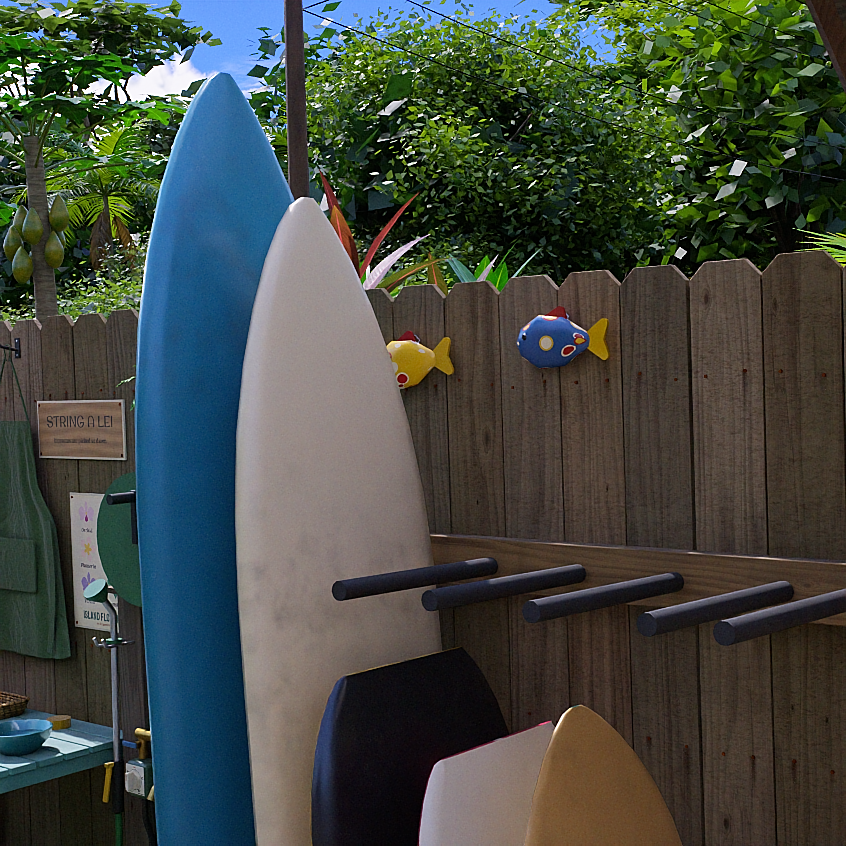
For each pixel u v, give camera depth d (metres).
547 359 2.621
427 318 2.860
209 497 2.549
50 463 3.748
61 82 6.581
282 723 2.406
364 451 2.604
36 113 6.052
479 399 2.781
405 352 2.849
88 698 3.688
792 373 2.344
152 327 2.501
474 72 32.285
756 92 36.912
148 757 3.363
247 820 2.580
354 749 2.352
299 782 2.424
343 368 2.586
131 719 3.387
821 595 2.107
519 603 2.740
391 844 2.373
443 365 2.799
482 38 32.194
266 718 2.387
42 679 3.820
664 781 2.544
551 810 2.142
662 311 2.498
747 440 2.402
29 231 6.329
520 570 2.632
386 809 2.377
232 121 2.674
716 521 2.449
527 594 2.628
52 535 3.692
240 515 2.398
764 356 2.375
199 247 2.578
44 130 6.415
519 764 2.369
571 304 2.628
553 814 2.143
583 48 34.735
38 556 3.732
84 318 3.621
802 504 2.343
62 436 3.694
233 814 2.556
